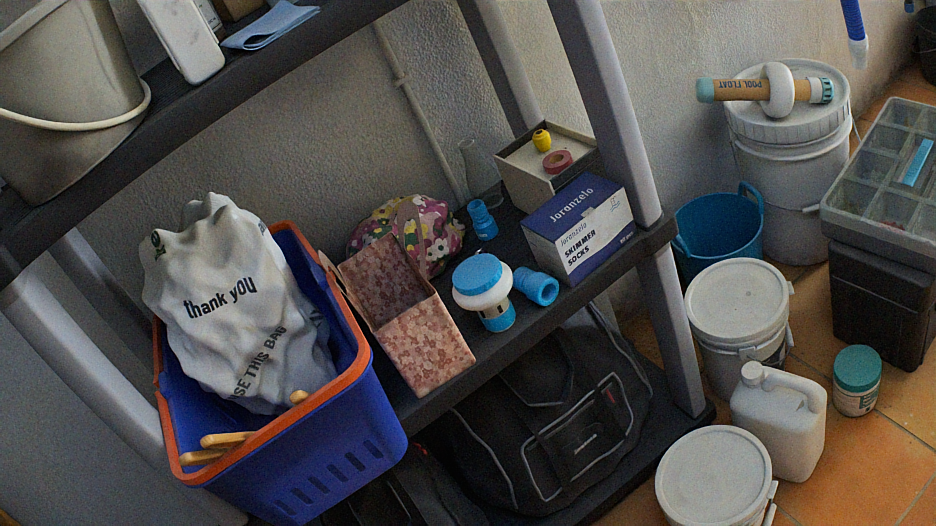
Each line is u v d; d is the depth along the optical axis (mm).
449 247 1176
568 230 1000
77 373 704
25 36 514
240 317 891
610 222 1039
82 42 574
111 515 1251
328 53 1136
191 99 662
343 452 841
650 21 1451
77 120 589
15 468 1095
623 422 1302
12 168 582
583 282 1050
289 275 1021
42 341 668
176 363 1002
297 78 1129
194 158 1091
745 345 1282
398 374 1053
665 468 1193
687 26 1508
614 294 1727
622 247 1075
